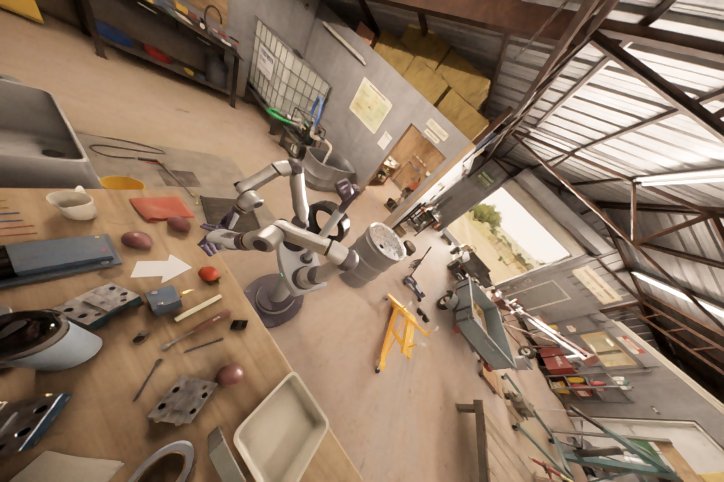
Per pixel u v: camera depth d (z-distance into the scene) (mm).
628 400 3687
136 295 488
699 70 1355
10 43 1434
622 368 4150
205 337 556
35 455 319
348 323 1849
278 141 3368
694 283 3525
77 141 673
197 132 2164
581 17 999
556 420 3576
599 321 5342
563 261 5583
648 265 4420
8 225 450
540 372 4767
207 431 452
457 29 2220
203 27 2293
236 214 745
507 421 2532
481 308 3733
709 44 1135
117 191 643
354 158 3648
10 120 711
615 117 2158
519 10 1525
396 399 1666
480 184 6356
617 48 1328
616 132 2345
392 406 1600
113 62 2003
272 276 1594
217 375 499
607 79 1797
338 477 551
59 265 446
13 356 270
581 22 1027
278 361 637
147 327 494
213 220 1601
